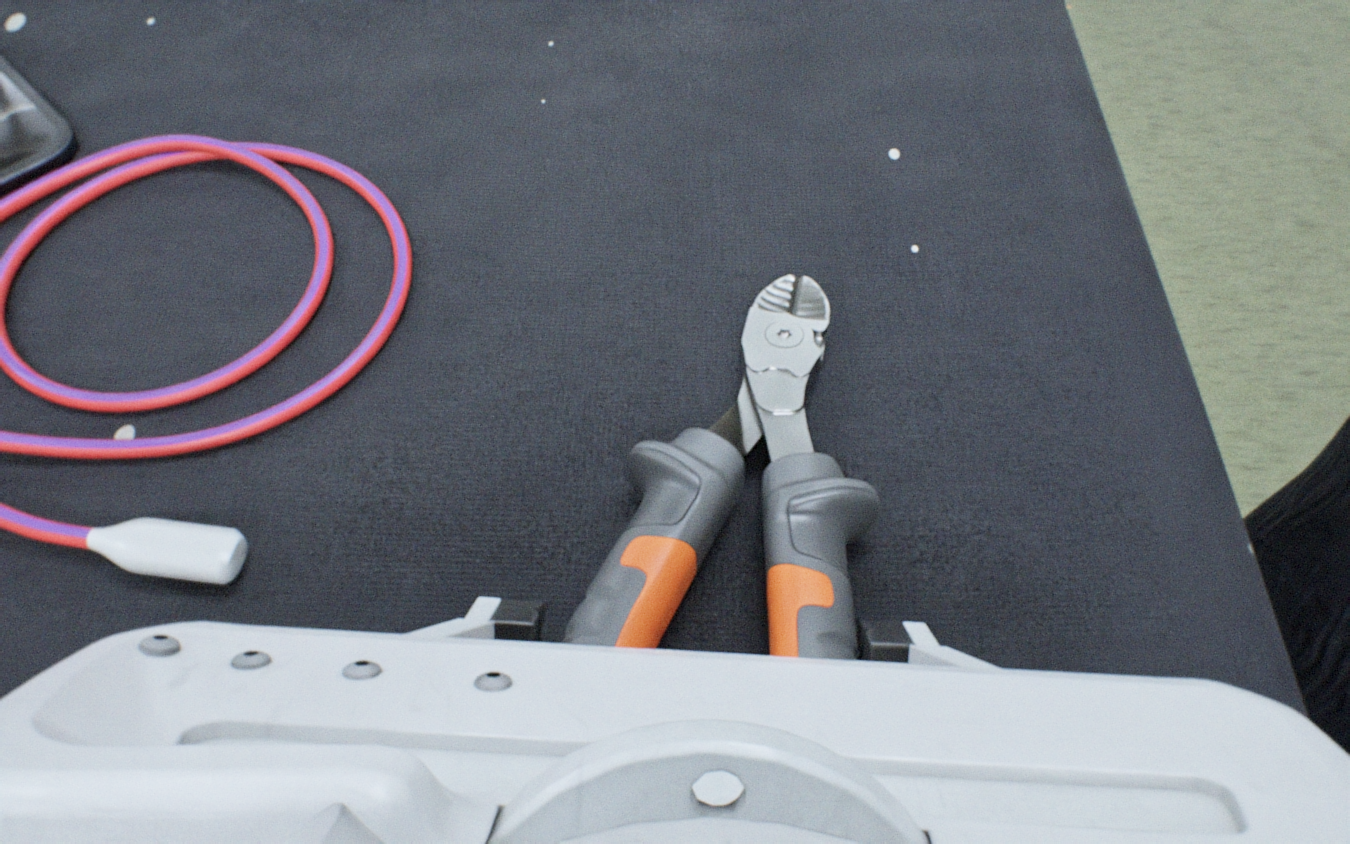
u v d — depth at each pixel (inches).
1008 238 12.51
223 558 9.53
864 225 12.72
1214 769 5.82
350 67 14.26
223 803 4.31
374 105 13.82
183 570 9.52
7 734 4.81
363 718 5.80
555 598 9.83
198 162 13.12
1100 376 11.32
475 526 10.25
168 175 12.97
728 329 11.76
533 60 14.44
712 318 11.85
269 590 9.81
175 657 6.38
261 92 13.92
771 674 6.73
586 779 4.62
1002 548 10.18
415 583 9.88
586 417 11.03
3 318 11.46
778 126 13.76
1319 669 14.31
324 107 13.77
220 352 11.41
